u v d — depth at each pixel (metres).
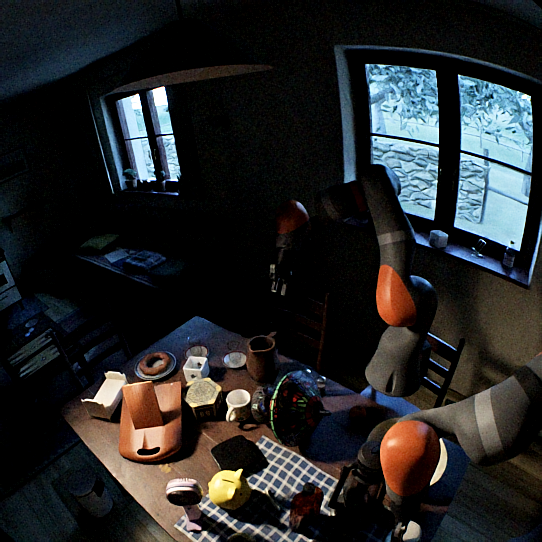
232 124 2.184
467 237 1.633
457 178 1.476
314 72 1.526
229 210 2.744
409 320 1.063
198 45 0.431
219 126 2.271
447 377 1.346
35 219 4.250
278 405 1.080
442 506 0.905
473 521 1.443
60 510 1.956
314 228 1.343
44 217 4.326
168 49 0.438
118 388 1.475
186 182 2.769
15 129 3.459
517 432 0.421
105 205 3.887
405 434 0.600
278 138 2.013
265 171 2.260
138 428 1.301
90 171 3.928
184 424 1.348
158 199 3.319
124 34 1.698
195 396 1.339
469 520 1.455
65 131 3.792
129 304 3.441
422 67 1.182
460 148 1.353
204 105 1.983
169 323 3.040
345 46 1.309
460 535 1.414
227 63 0.432
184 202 3.075
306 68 1.539
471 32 0.709
